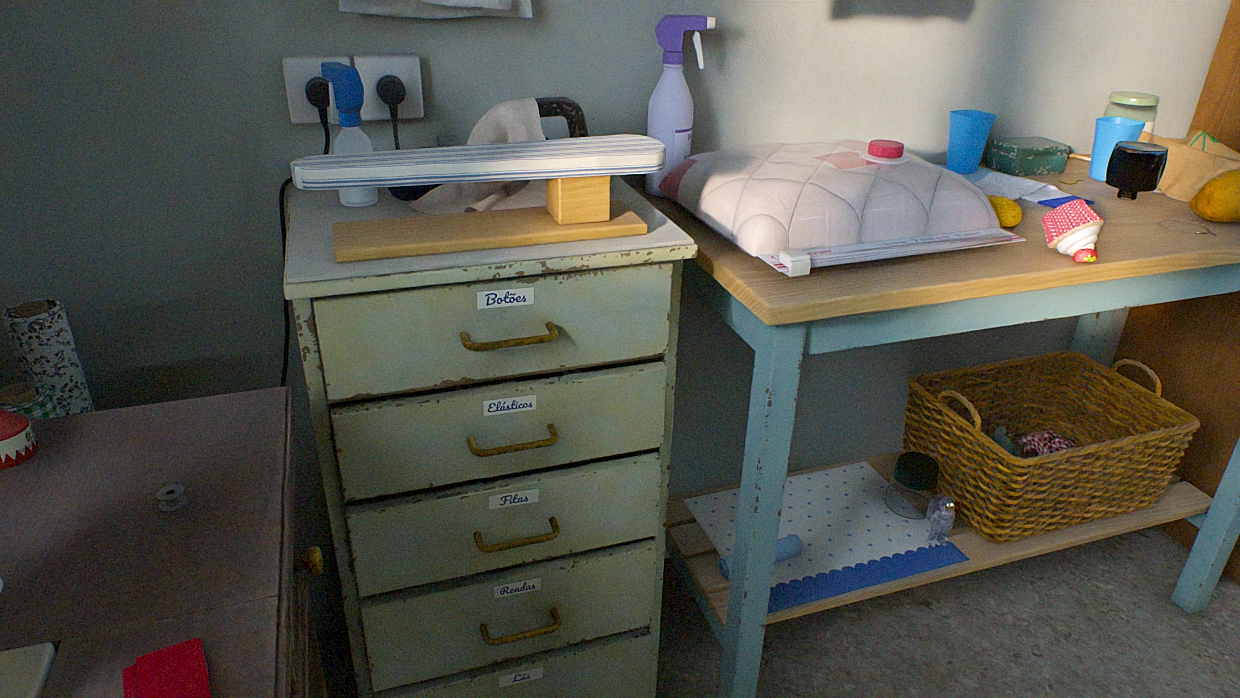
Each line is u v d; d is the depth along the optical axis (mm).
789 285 971
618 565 1122
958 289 995
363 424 905
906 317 1042
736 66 1292
